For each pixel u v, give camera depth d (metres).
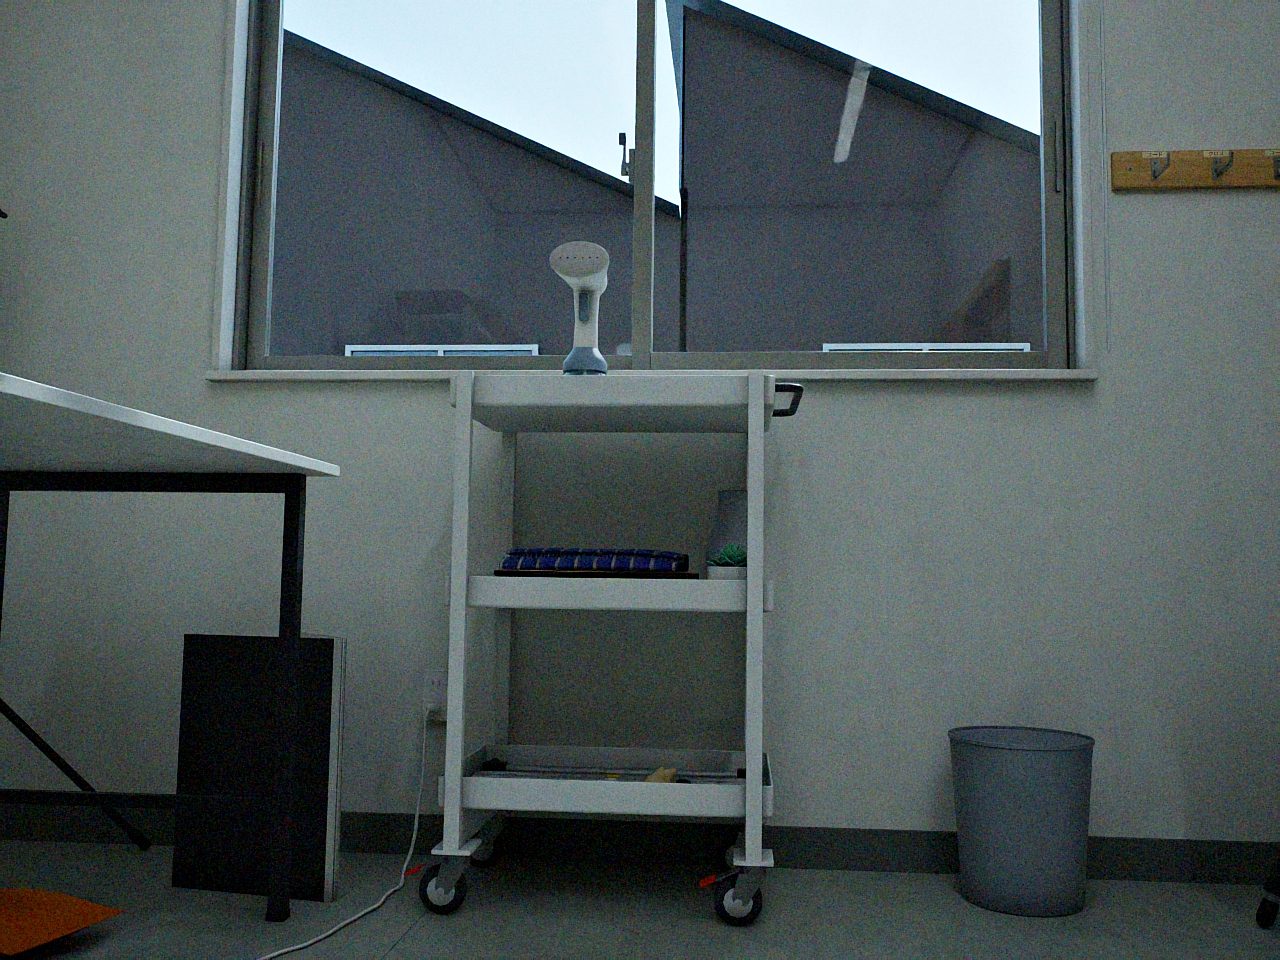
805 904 1.788
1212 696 1.976
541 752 2.018
